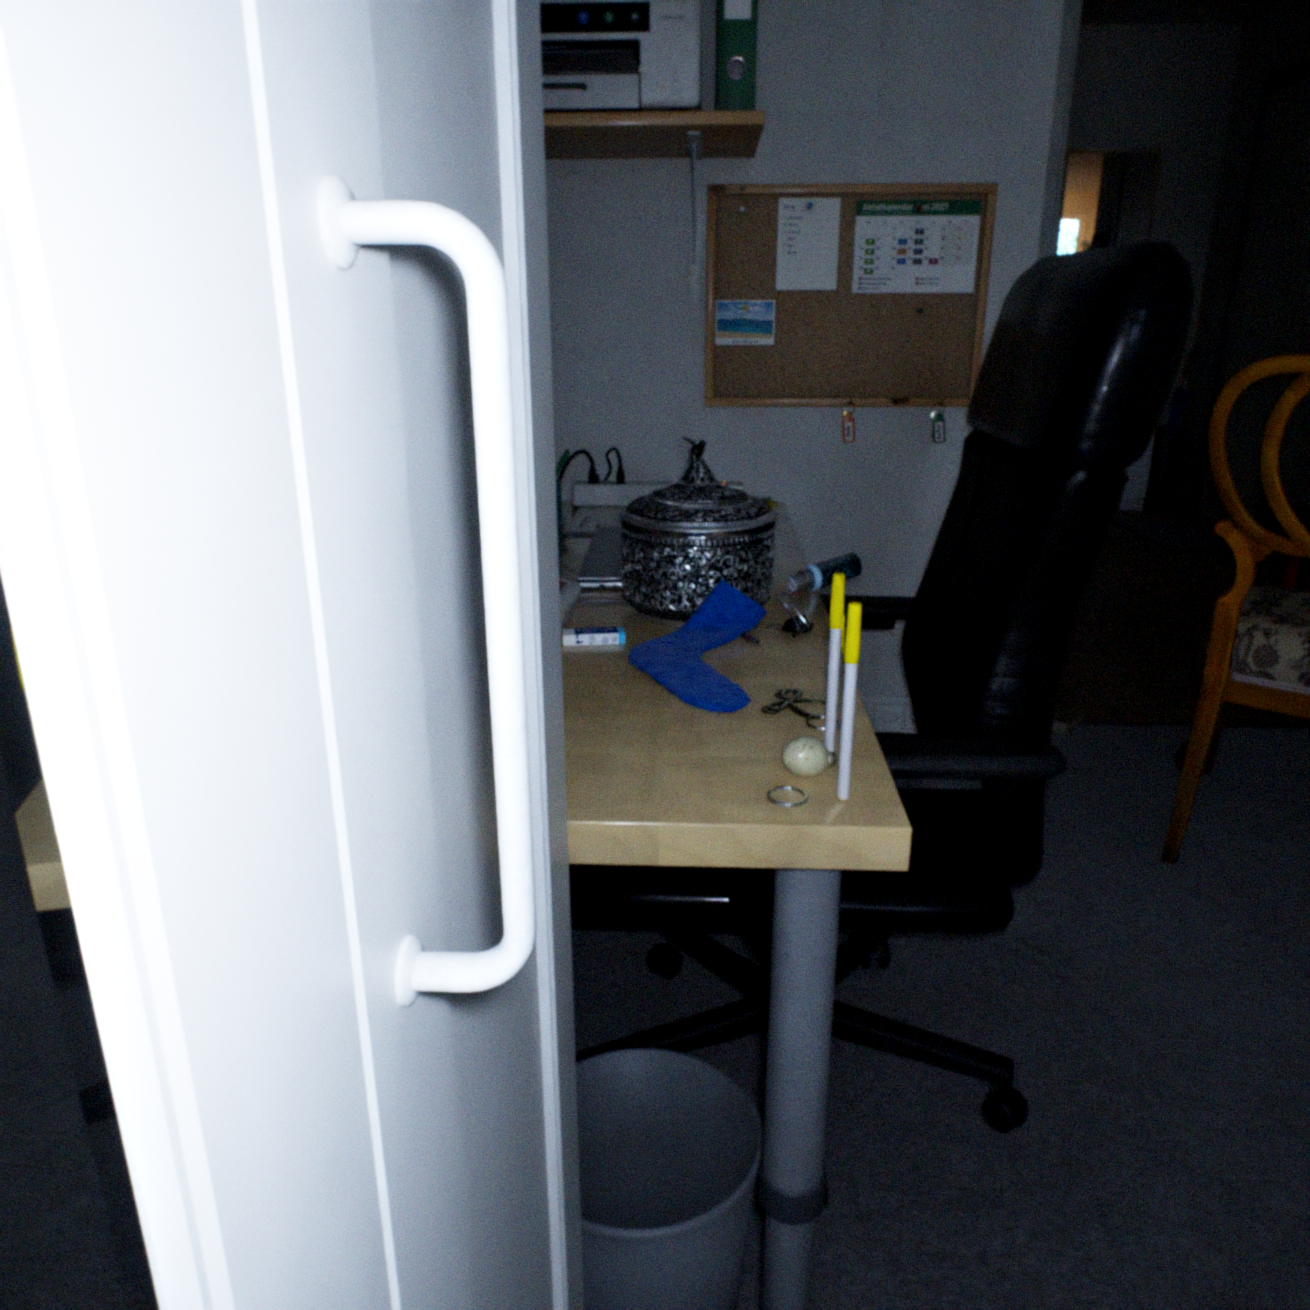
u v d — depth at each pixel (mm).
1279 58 4829
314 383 235
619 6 1382
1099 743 2681
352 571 262
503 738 279
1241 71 5175
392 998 300
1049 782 2462
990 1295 1183
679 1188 1215
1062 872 2070
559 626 638
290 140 219
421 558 353
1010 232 1772
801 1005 795
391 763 297
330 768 252
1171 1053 1566
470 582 428
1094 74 5262
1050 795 2396
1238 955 1803
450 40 383
